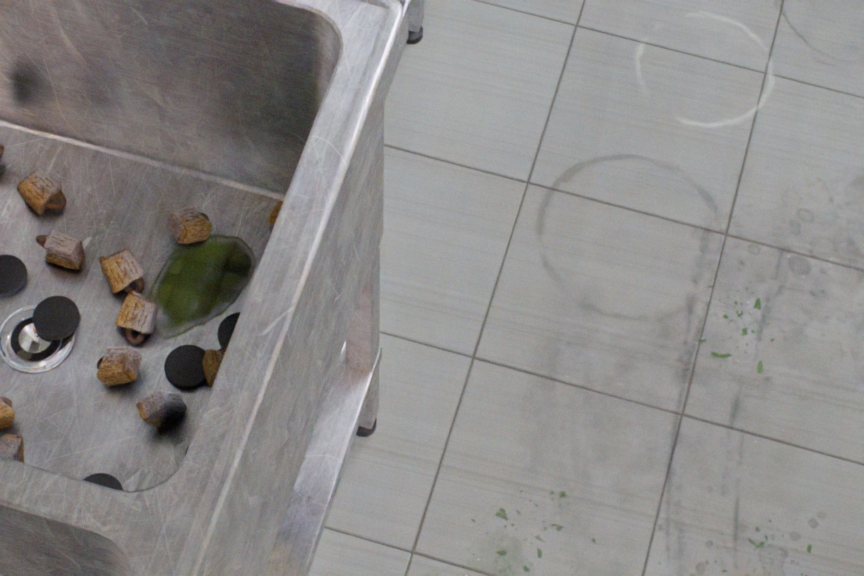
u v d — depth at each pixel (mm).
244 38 1880
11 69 2046
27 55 2015
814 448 2588
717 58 2912
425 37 2917
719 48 2921
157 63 1958
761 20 2950
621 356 2651
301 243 1679
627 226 2757
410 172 2794
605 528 2522
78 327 2009
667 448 2582
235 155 2059
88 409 1961
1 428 1937
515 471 2560
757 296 2705
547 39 2921
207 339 2006
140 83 1997
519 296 2694
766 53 2919
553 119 2848
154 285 2036
